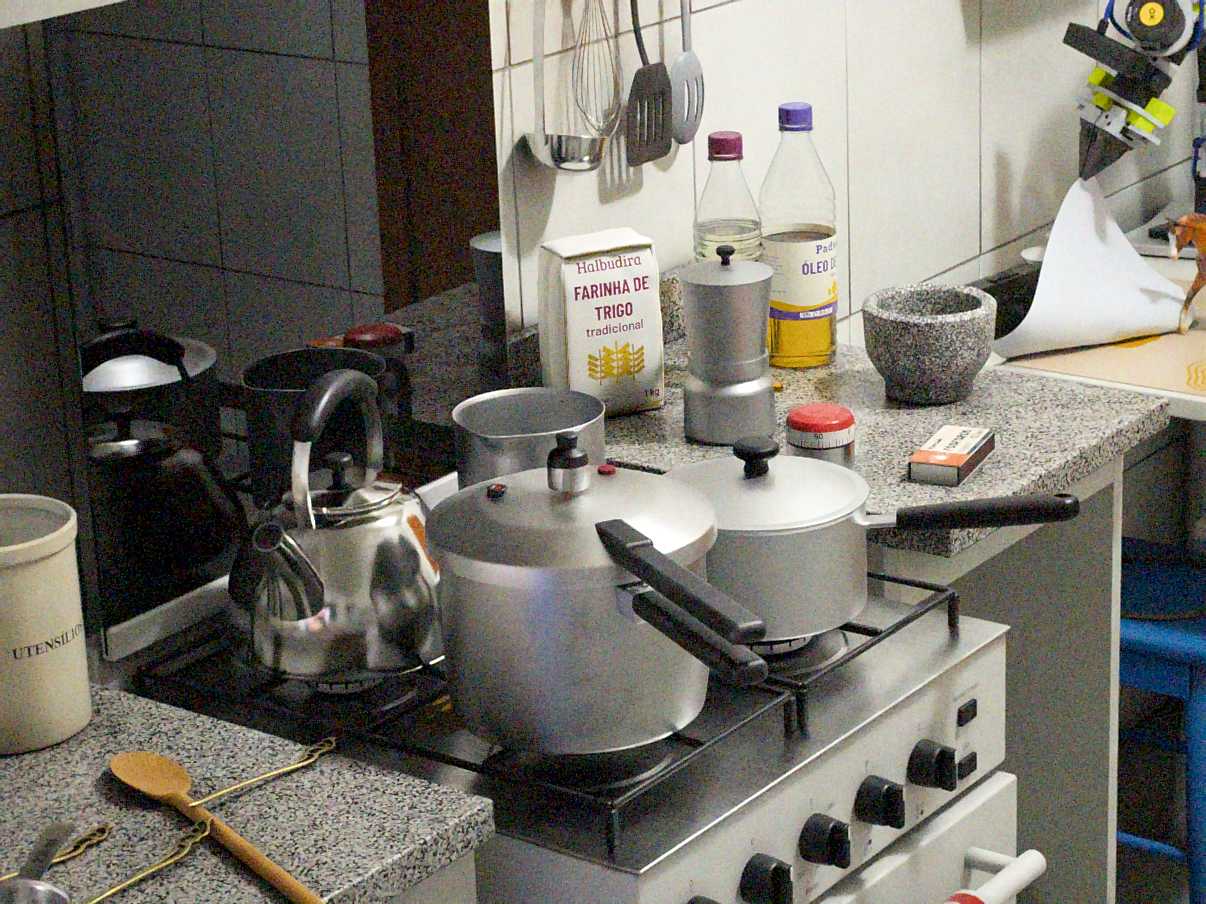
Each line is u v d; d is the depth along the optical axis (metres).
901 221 3.478
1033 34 3.665
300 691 2.389
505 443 2.481
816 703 2.327
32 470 2.412
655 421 2.841
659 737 2.174
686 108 3.083
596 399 2.565
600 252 2.806
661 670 2.154
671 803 2.166
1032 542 2.971
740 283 2.712
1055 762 3.030
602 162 2.847
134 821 2.047
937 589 2.465
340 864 1.972
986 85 3.589
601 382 2.835
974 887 2.468
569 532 2.124
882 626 2.473
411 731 2.307
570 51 2.907
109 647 2.348
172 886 1.951
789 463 2.418
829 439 2.633
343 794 2.075
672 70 3.003
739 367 2.743
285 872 1.939
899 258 3.488
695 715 2.207
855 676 2.375
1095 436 2.747
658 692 2.158
